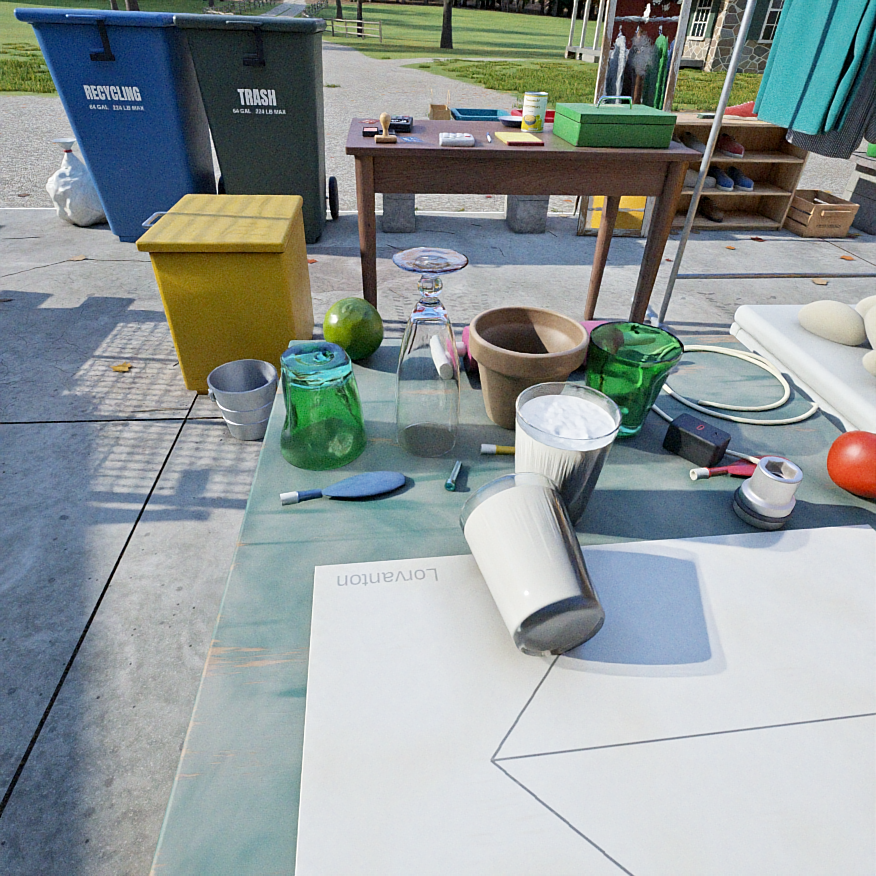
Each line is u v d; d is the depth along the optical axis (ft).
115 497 4.929
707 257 10.637
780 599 1.345
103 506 4.836
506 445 1.819
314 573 1.378
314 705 1.102
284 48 8.565
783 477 1.538
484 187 5.591
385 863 0.900
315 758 1.024
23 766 3.179
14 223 10.902
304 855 0.905
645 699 1.134
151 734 3.334
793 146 11.670
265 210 6.018
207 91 8.830
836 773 1.033
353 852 0.911
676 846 0.932
